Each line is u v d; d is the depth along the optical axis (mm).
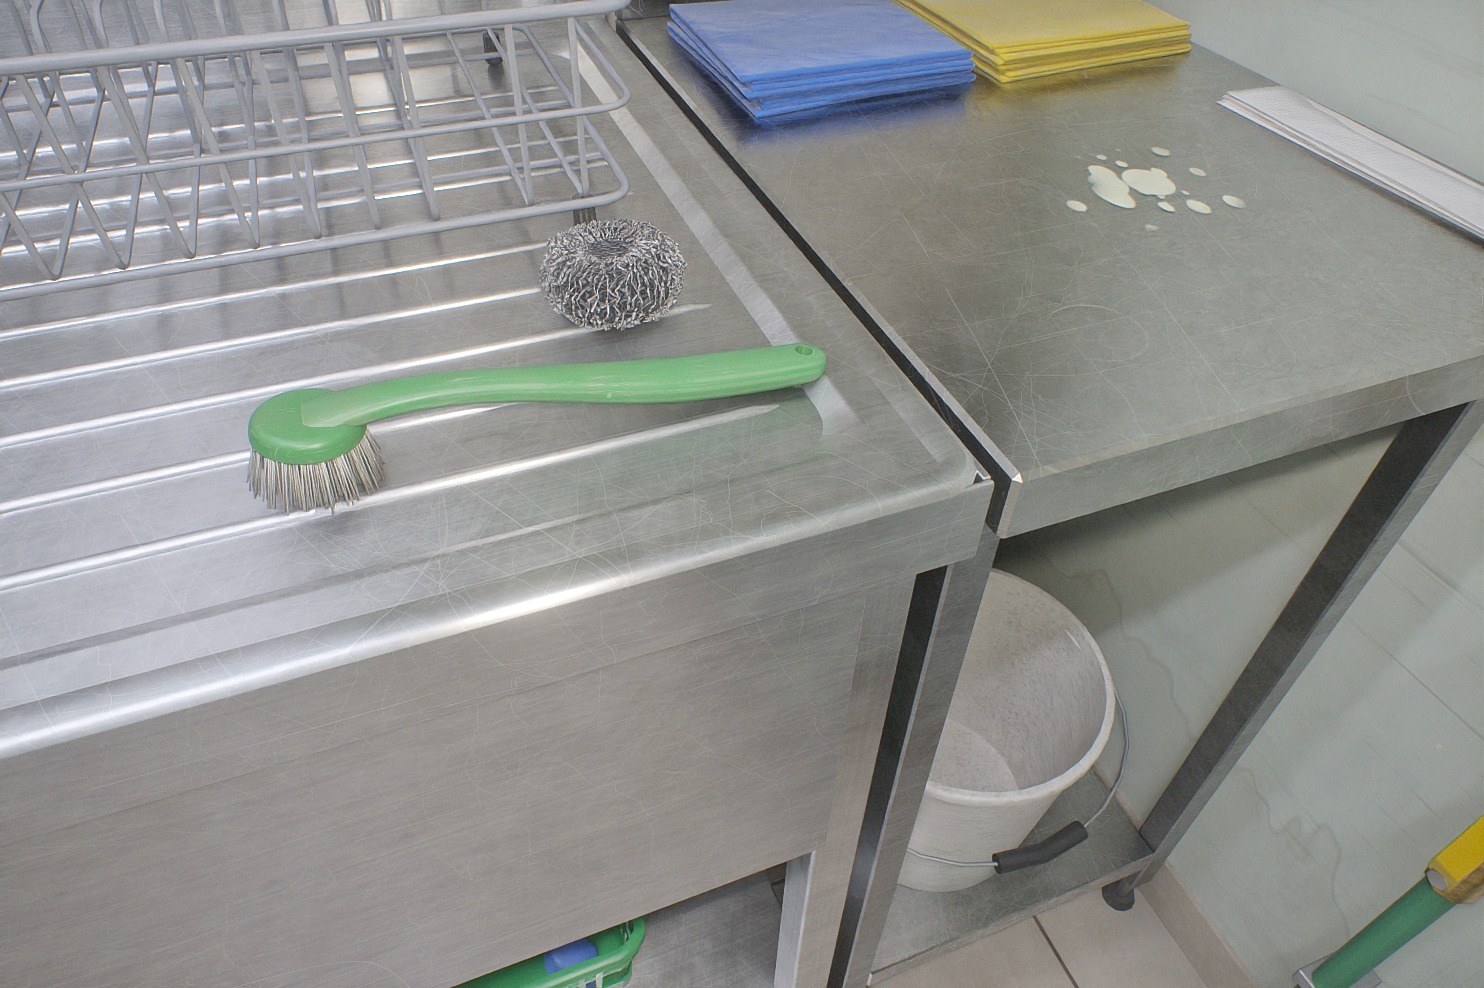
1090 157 619
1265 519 844
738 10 755
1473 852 626
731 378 418
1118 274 513
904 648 587
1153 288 503
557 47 750
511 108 615
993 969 1092
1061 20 748
